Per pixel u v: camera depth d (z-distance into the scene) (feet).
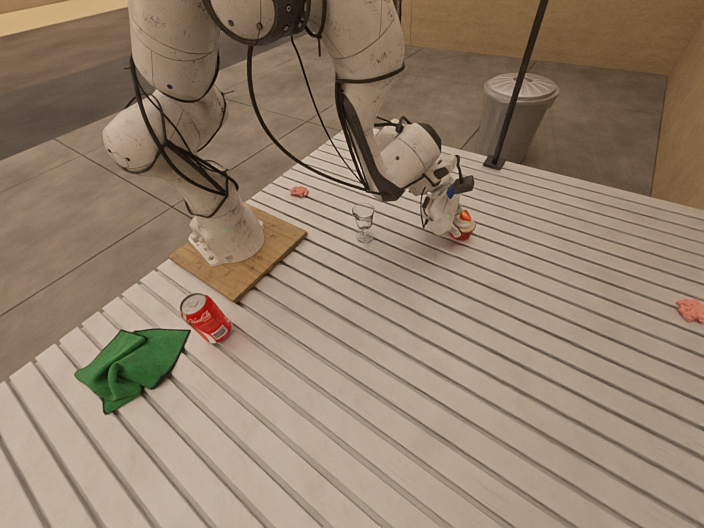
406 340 2.064
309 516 1.495
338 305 2.284
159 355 2.106
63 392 1.990
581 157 7.368
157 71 1.421
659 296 2.151
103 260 6.160
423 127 1.969
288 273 2.523
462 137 8.369
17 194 8.011
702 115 5.695
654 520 1.402
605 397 1.752
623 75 10.320
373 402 1.820
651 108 8.706
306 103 10.595
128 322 2.313
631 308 2.122
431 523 1.448
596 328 2.028
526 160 7.443
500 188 3.062
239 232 2.439
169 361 2.071
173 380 2.032
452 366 1.928
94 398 1.950
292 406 1.873
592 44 10.650
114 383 1.863
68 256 6.309
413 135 1.970
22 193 8.026
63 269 6.070
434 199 2.373
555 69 11.067
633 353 1.904
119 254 6.243
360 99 1.537
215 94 1.809
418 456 1.627
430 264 2.482
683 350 1.895
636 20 9.716
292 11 1.124
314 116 9.890
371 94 1.524
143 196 7.553
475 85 10.618
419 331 2.101
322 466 1.628
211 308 1.935
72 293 5.643
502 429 1.682
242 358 2.060
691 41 9.200
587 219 2.695
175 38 1.298
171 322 2.287
